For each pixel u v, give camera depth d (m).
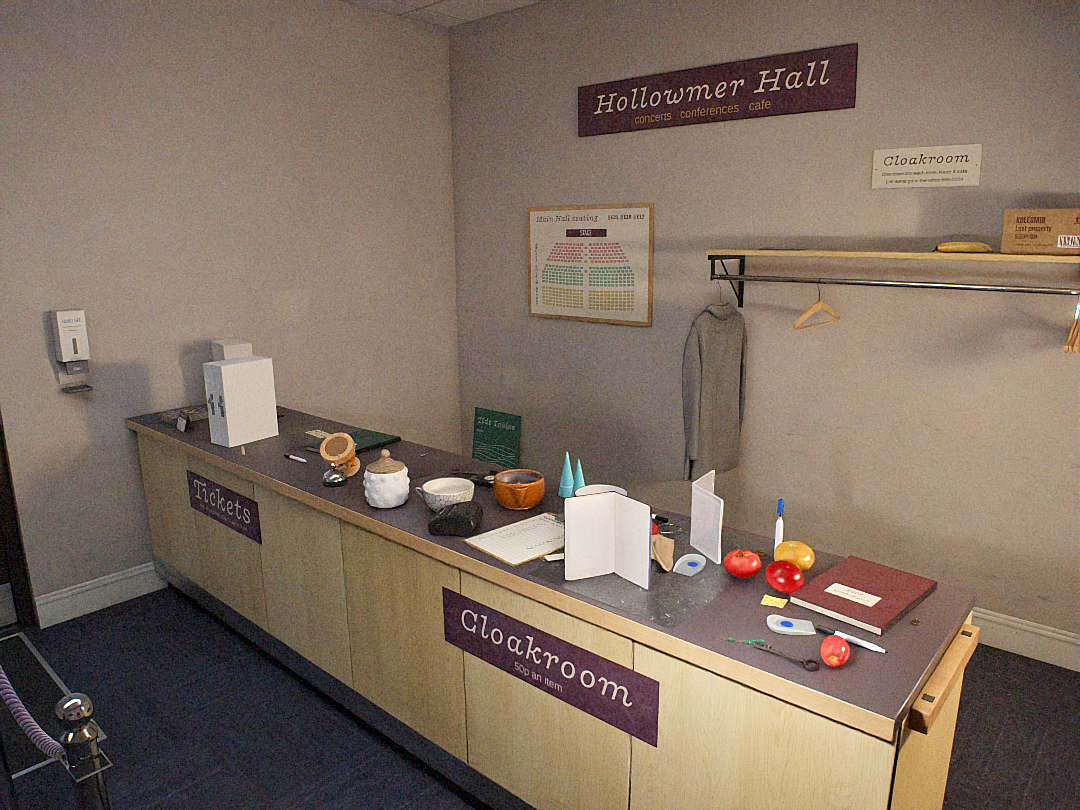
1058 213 2.496
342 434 2.555
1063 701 2.708
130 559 3.606
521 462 4.836
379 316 4.537
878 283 2.908
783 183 3.396
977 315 2.957
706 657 1.494
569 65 4.067
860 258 3.227
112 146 3.298
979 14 2.764
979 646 3.106
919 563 3.272
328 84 4.064
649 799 1.722
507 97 4.399
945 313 3.036
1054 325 2.783
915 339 3.132
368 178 4.343
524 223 4.477
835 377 3.390
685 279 3.820
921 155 2.988
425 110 4.581
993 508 3.033
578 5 3.961
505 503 2.257
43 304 3.179
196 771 2.420
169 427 3.305
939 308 3.048
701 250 3.732
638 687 1.683
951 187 2.940
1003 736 2.531
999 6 2.716
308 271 4.136
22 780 2.352
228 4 3.591
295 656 2.798
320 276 4.197
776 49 3.308
